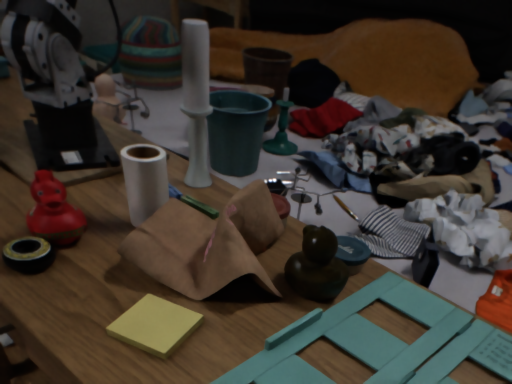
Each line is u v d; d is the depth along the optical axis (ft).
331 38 5.332
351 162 3.868
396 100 5.125
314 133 4.434
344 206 3.510
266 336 1.694
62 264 1.882
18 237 1.986
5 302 1.695
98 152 2.484
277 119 4.748
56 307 1.700
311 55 5.325
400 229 3.221
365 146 3.901
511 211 3.669
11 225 2.044
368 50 5.034
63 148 2.468
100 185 2.370
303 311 1.813
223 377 1.508
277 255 2.070
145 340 1.576
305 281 1.759
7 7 2.089
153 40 4.662
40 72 2.162
